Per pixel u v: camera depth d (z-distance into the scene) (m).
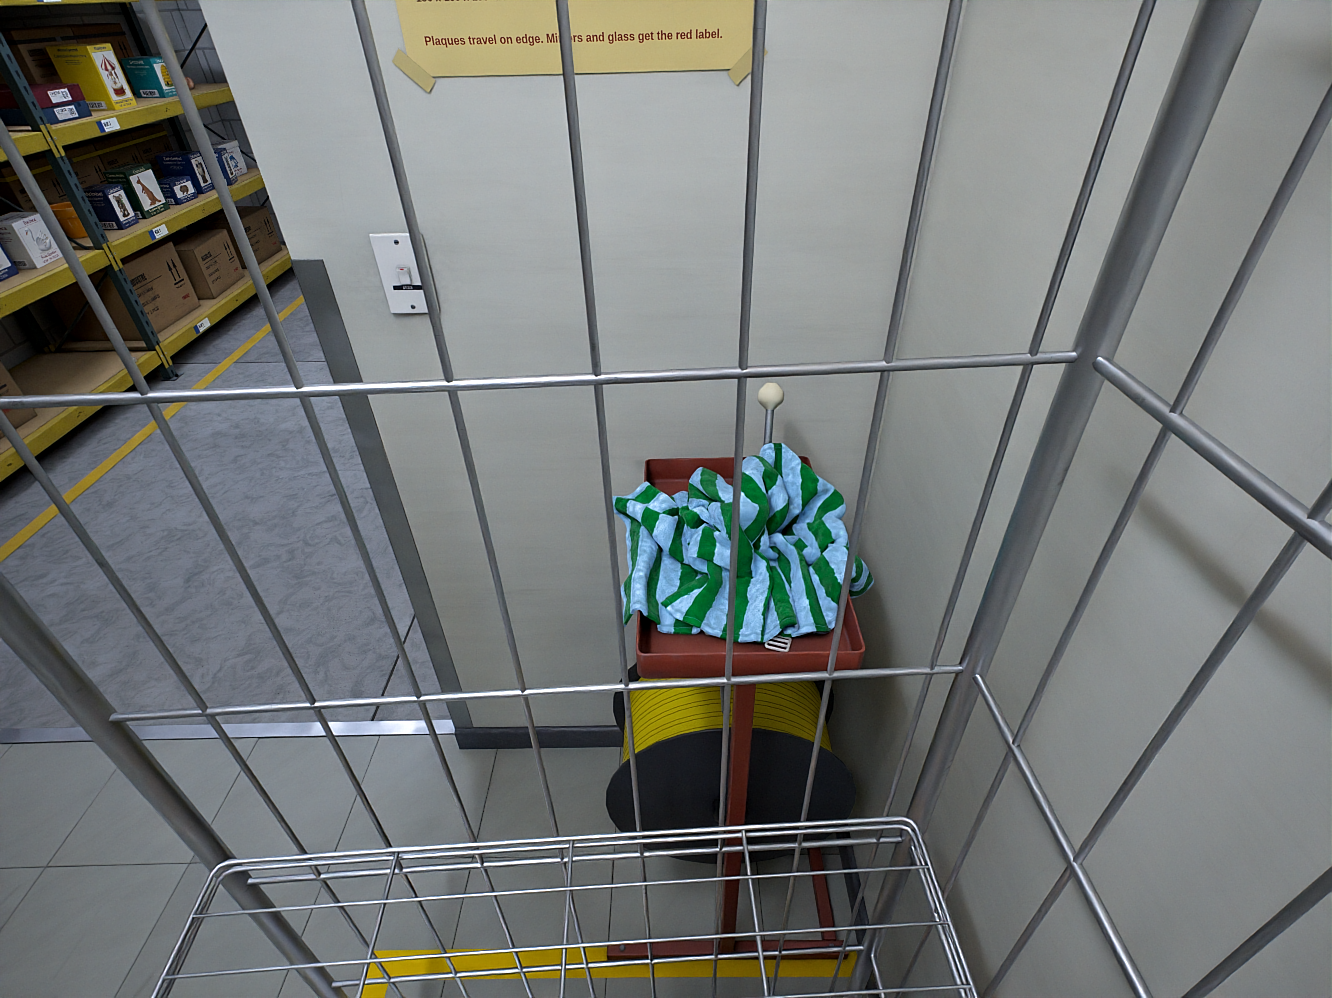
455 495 1.250
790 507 0.971
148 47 3.997
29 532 2.442
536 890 0.676
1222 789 0.451
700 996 1.282
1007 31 0.718
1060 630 0.633
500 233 0.972
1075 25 0.599
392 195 0.943
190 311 3.678
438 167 0.922
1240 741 0.436
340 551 2.319
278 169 0.925
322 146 0.908
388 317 1.048
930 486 0.947
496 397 1.129
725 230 0.969
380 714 1.796
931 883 0.687
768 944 1.325
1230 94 0.436
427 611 1.429
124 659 1.968
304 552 2.320
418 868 0.774
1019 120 0.694
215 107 4.661
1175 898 0.496
